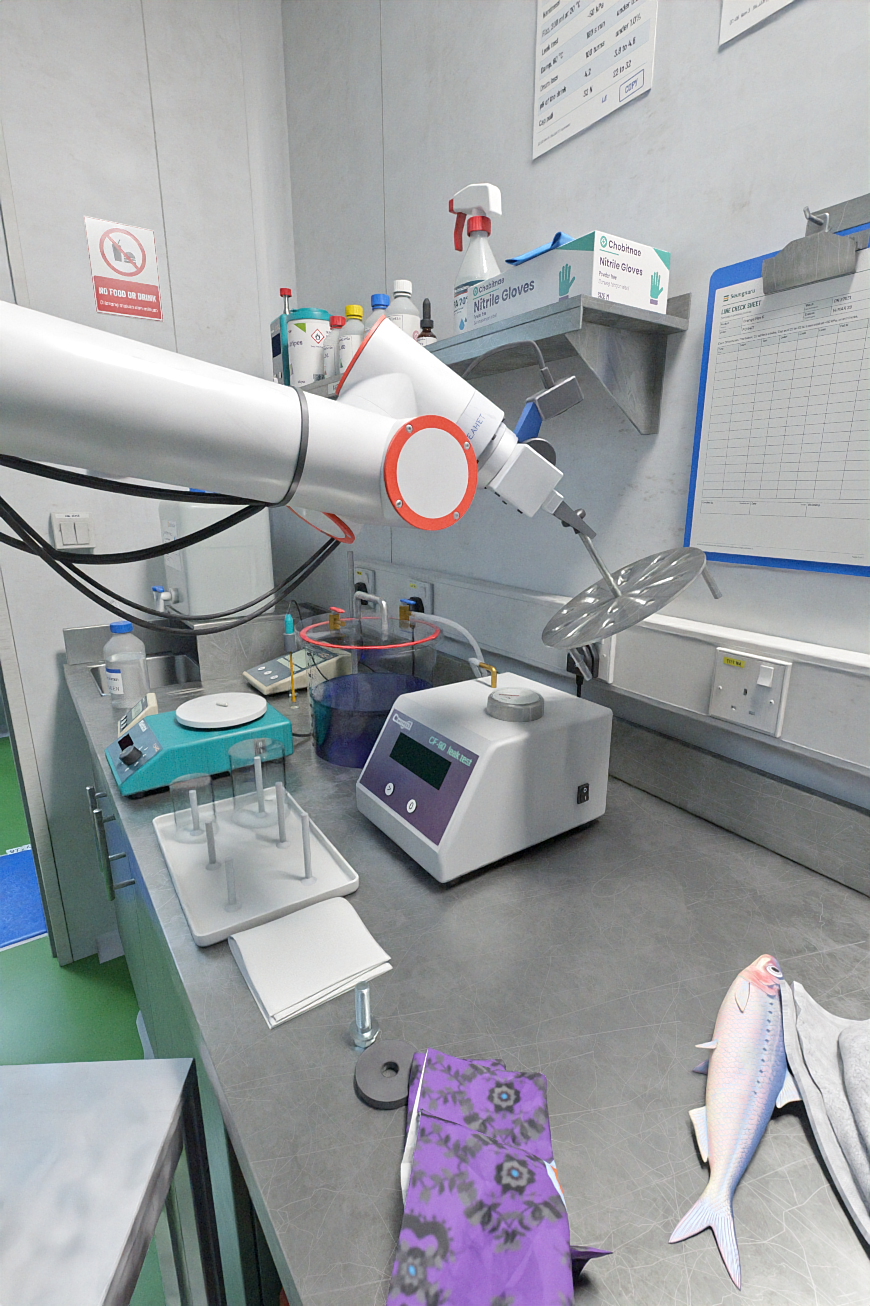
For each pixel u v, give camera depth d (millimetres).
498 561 1128
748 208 687
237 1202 673
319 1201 380
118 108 1414
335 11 1297
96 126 1399
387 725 802
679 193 749
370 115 1250
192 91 1486
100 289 1465
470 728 699
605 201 834
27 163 1346
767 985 498
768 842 747
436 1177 351
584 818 775
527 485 560
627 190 805
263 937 573
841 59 598
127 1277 429
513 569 1098
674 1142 414
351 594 1242
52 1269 407
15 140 1328
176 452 356
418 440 430
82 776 1675
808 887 679
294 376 1368
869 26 576
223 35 1497
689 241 747
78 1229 429
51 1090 528
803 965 568
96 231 1437
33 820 1626
